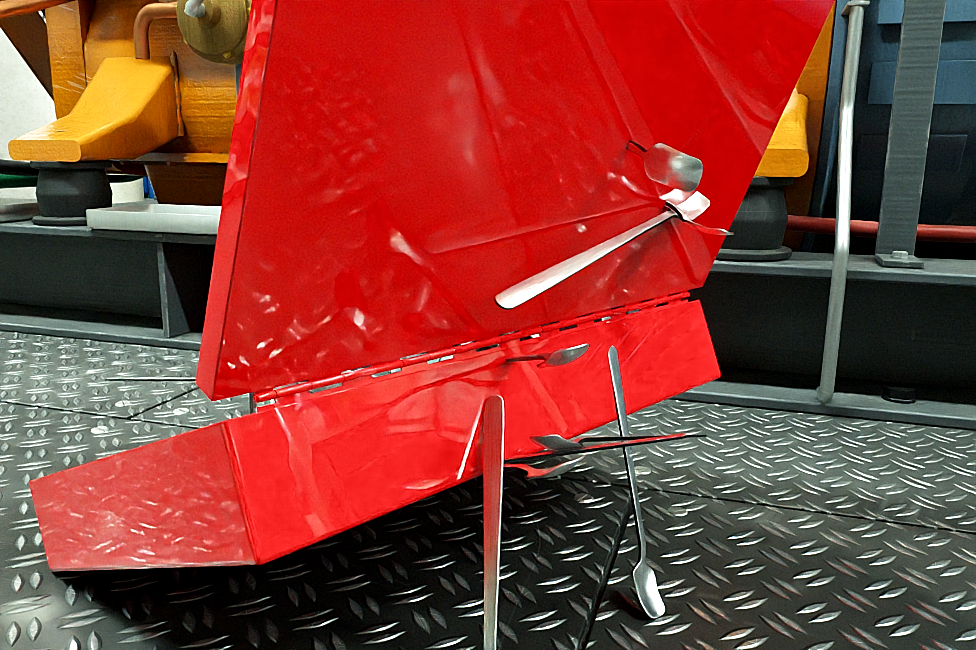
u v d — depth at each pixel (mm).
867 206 1028
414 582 497
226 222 287
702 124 466
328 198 302
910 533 568
